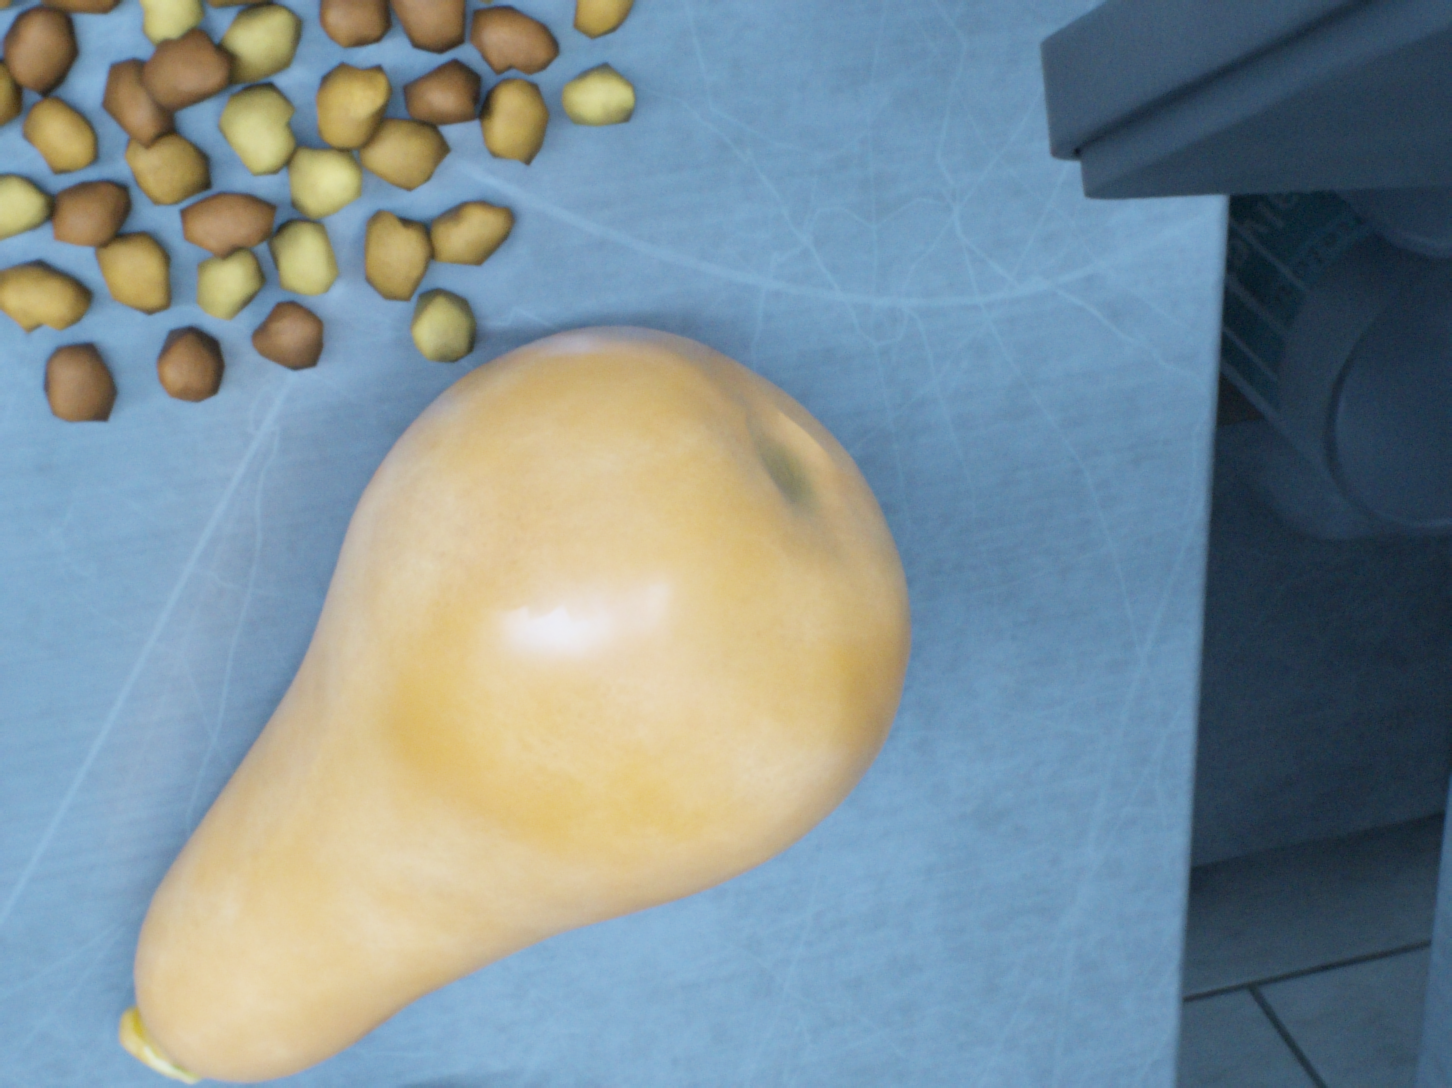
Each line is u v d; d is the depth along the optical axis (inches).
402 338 13.93
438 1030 16.01
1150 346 15.21
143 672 14.39
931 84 14.10
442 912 13.23
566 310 14.11
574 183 13.80
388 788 12.84
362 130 12.98
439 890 13.09
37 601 14.03
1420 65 4.23
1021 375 15.06
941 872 16.52
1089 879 16.87
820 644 12.60
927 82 14.09
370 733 12.80
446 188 13.62
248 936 13.75
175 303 13.50
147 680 14.42
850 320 14.61
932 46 14.01
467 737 12.38
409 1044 15.99
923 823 16.31
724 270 14.26
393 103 13.34
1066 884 16.84
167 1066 14.70
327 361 13.87
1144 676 16.27
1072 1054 17.51
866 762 13.16
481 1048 16.16
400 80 13.30
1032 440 15.28
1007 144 14.39
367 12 12.78
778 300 14.43
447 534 12.36
